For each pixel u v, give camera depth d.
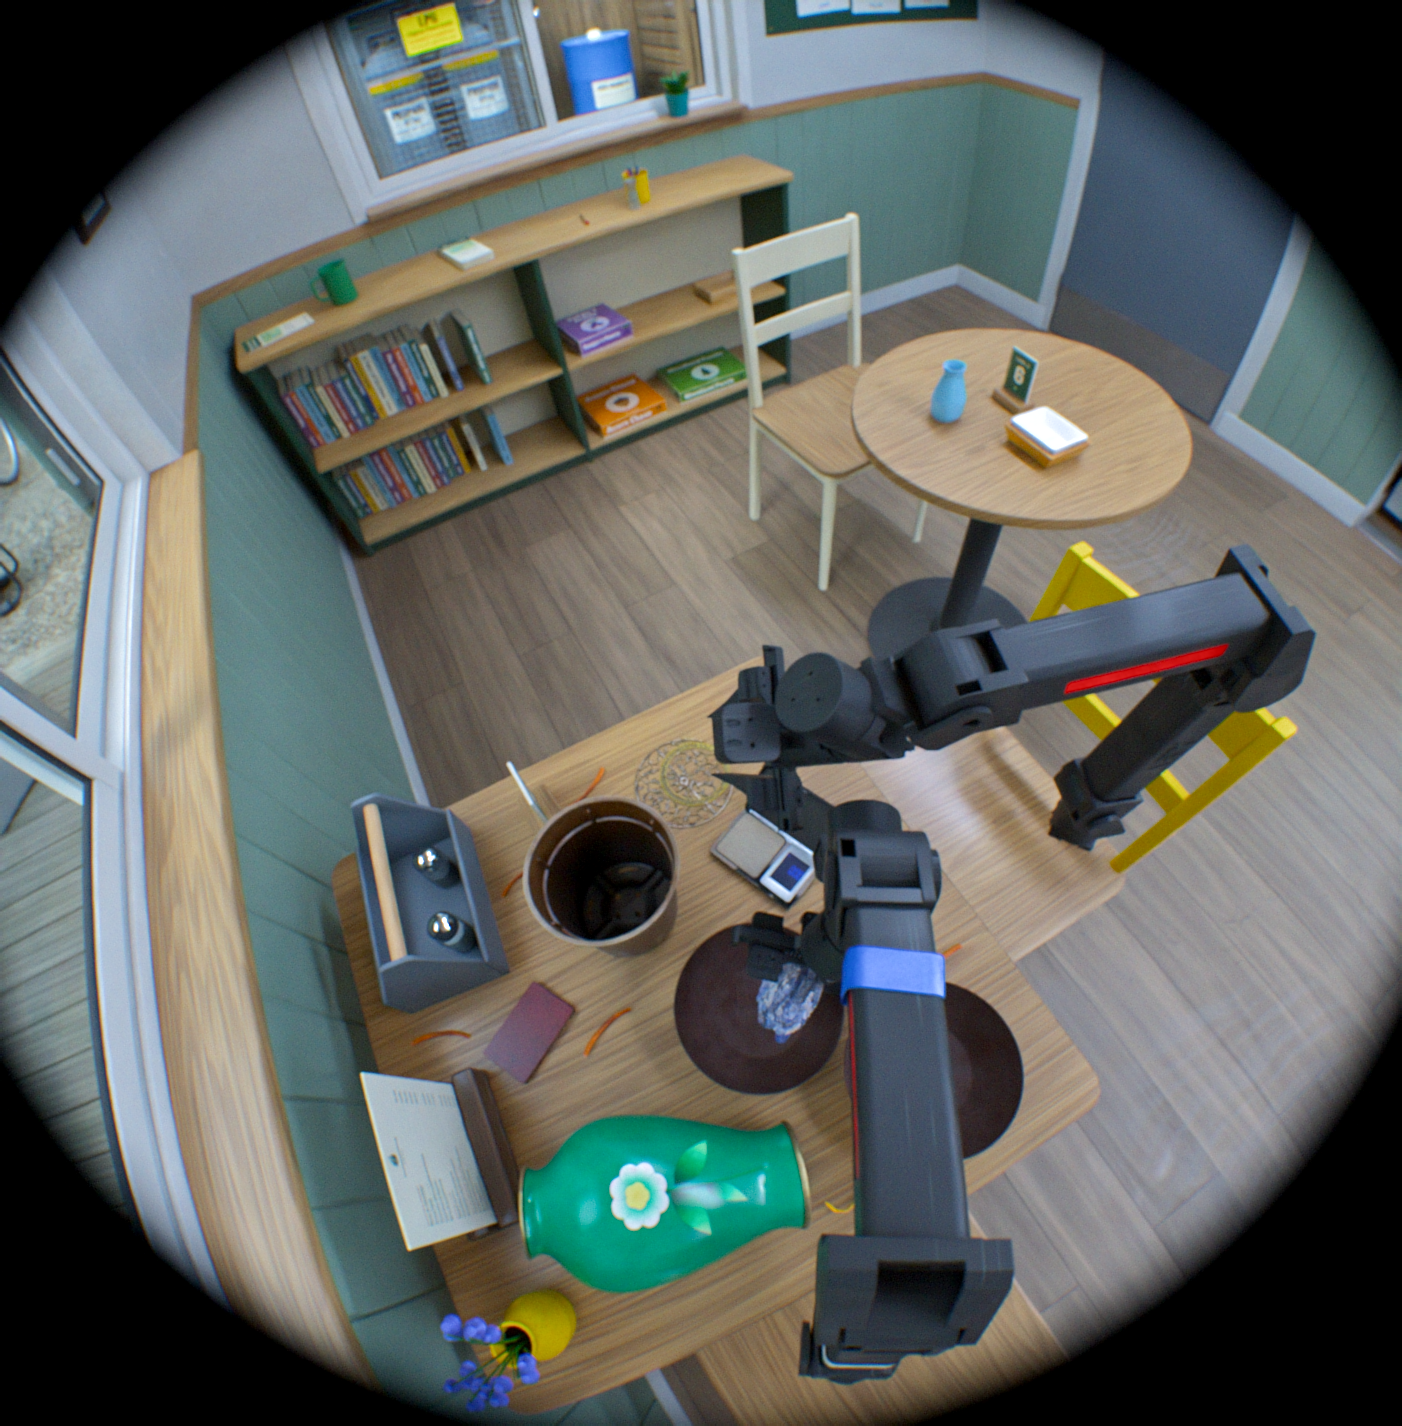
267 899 0.793
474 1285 0.607
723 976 0.756
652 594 2.122
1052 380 1.322
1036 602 1.932
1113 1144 1.178
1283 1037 1.223
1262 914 1.372
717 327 2.668
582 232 1.906
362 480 2.304
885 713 0.476
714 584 2.115
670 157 2.102
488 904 0.829
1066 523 1.105
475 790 1.796
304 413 2.027
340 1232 0.574
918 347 1.435
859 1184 0.311
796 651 1.932
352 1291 0.531
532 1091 0.713
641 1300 0.590
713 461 2.459
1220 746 0.811
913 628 1.894
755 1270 0.596
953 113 2.377
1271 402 2.031
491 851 0.882
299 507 1.982
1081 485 1.140
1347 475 1.899
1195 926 1.384
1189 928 1.384
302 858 0.942
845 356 2.764
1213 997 1.297
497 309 2.223
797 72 2.045
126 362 1.094
